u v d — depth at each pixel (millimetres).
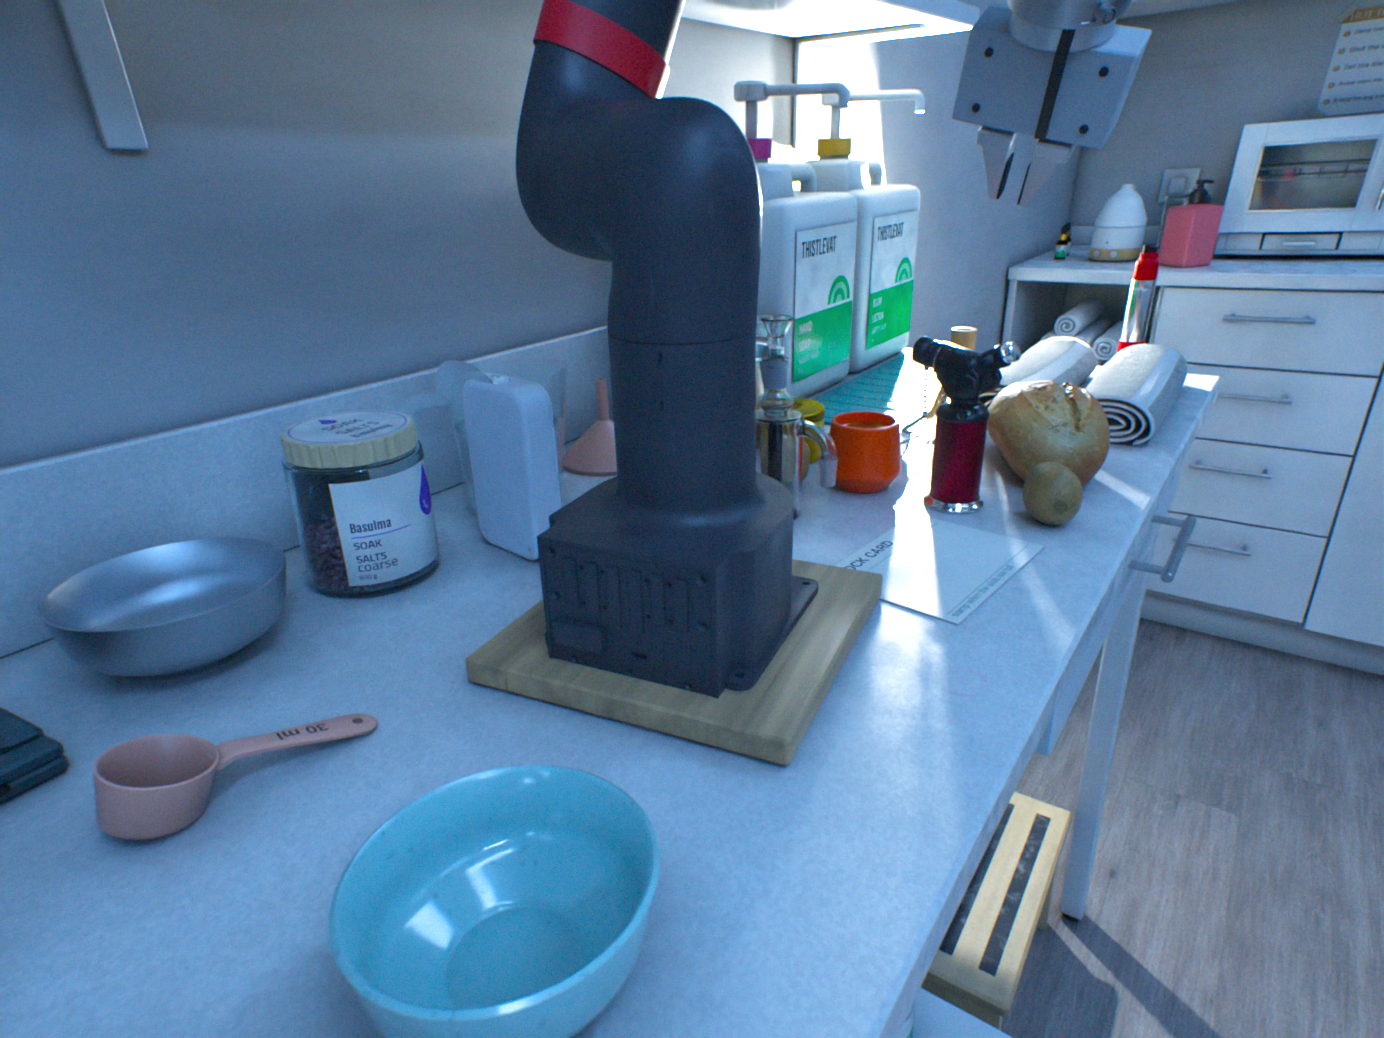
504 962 317
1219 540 2096
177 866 374
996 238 2025
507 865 347
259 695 489
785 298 948
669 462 449
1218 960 1372
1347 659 2101
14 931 349
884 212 1108
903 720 452
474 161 753
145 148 545
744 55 1051
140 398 575
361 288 688
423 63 696
